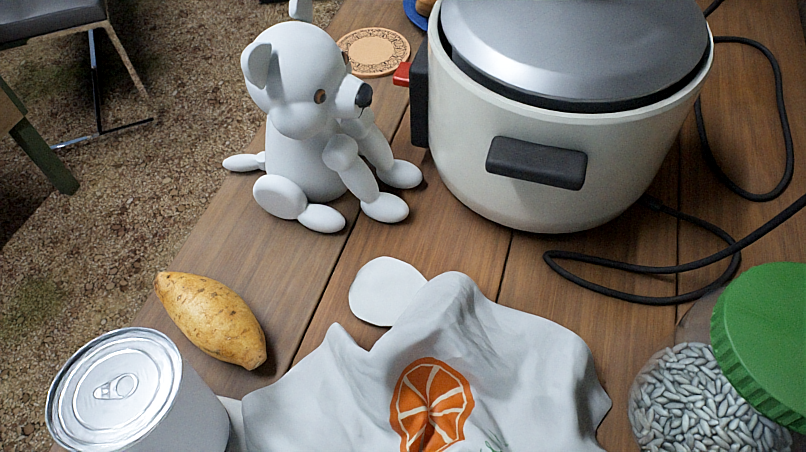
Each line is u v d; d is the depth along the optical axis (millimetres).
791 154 569
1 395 1352
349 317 476
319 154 500
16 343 1435
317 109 437
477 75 424
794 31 705
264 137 611
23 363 1401
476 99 407
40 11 1519
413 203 550
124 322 1465
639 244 514
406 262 509
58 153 1851
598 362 446
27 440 1285
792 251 505
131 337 351
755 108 621
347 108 448
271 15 2308
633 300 474
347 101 445
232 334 426
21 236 1645
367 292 485
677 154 581
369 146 519
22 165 1822
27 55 2186
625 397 429
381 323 465
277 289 495
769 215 531
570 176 386
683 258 504
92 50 2153
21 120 1504
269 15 2308
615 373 441
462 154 465
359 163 493
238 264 512
